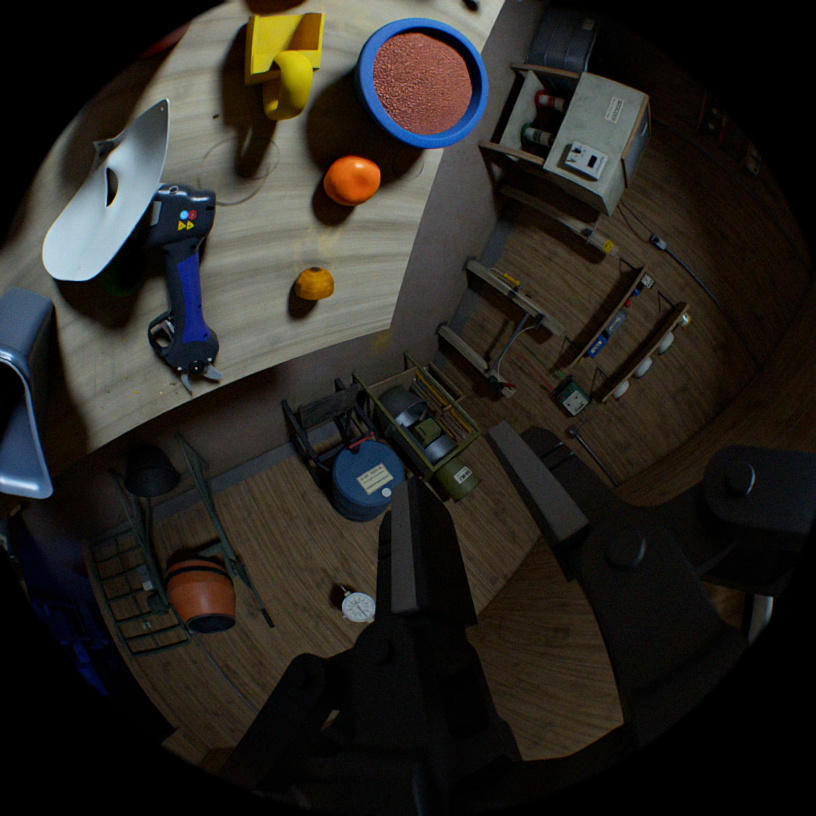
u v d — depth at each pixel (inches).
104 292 4.51
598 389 63.68
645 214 31.50
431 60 3.42
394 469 61.83
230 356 12.73
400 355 94.84
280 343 14.93
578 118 18.66
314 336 16.60
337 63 3.42
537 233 59.51
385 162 9.48
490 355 93.36
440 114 6.26
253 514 66.68
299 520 70.69
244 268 9.67
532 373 81.75
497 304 82.13
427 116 6.21
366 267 14.92
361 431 96.03
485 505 90.68
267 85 2.95
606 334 54.53
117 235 2.72
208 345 9.53
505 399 95.35
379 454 63.44
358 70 3.19
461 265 75.10
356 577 63.73
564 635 28.04
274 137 5.51
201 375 11.91
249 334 12.72
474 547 78.54
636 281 37.81
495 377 85.52
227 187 6.10
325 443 91.17
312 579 59.56
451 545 2.12
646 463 54.13
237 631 39.35
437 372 114.02
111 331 5.77
